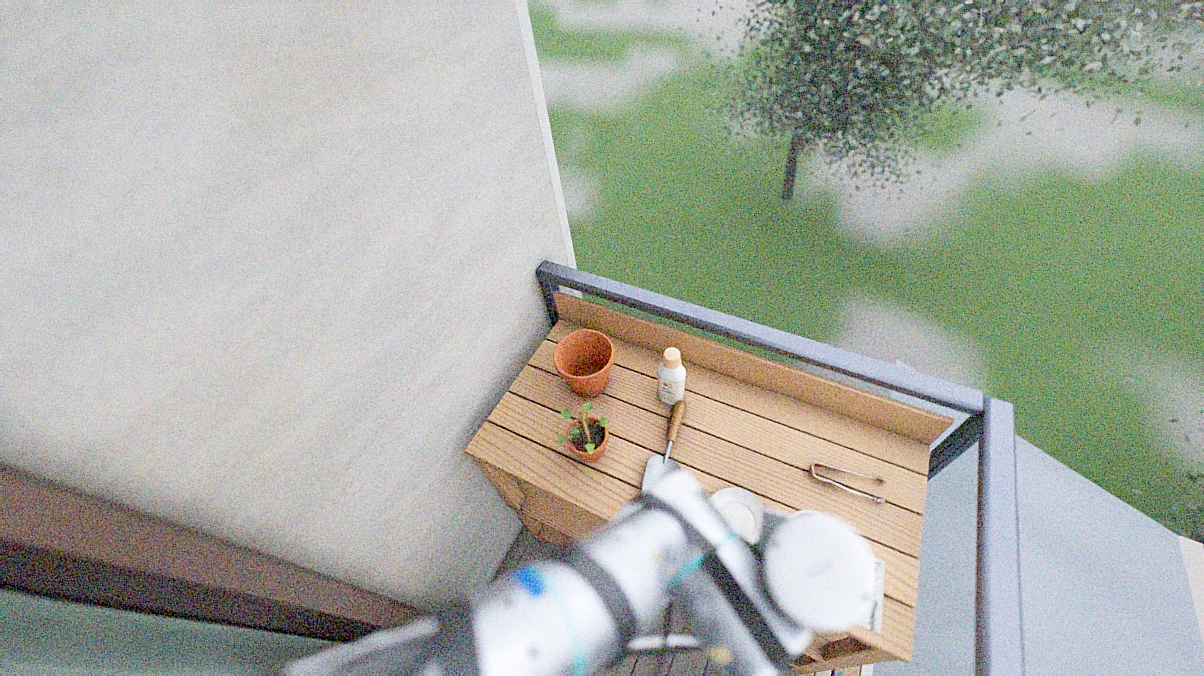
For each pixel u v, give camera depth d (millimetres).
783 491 943
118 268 462
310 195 608
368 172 674
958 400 889
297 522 751
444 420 1030
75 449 476
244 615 760
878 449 988
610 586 386
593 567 392
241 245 553
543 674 329
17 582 496
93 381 472
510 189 987
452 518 1187
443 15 704
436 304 893
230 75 494
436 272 866
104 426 491
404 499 986
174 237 493
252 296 582
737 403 1075
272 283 599
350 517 856
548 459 1013
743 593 432
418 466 995
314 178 606
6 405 423
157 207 474
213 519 625
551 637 341
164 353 517
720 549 465
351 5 581
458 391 1045
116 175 441
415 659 302
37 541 433
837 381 981
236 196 532
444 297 907
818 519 429
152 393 519
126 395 499
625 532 439
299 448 712
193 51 463
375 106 651
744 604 429
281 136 555
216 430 593
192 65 465
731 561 459
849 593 398
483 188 910
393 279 778
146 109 445
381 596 991
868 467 965
